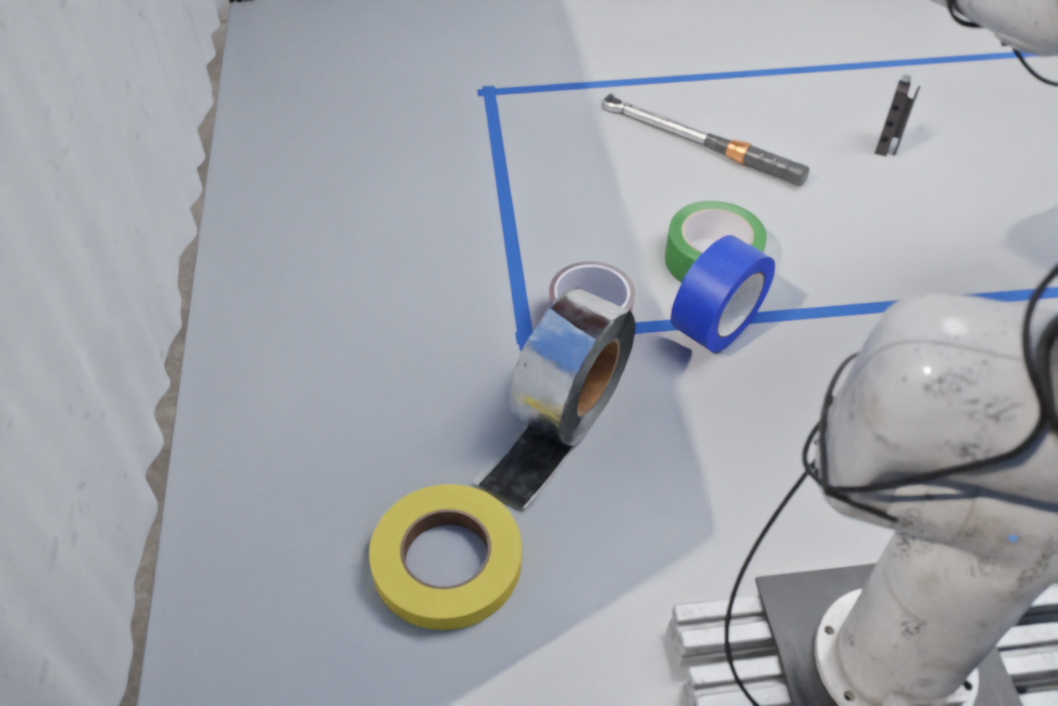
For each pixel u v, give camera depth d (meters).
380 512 0.943
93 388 0.804
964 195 1.251
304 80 1.409
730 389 1.043
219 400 1.031
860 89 1.401
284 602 0.882
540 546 0.920
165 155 1.098
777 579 0.847
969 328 0.474
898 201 1.243
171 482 0.964
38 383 0.716
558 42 1.477
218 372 1.055
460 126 1.340
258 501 0.950
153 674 0.838
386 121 1.347
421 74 1.420
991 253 1.181
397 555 0.886
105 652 0.791
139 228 0.981
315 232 1.200
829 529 0.933
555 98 1.383
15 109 0.735
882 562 0.699
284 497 0.953
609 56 1.453
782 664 0.799
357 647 0.854
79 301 0.812
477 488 0.961
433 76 1.417
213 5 1.473
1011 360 0.465
